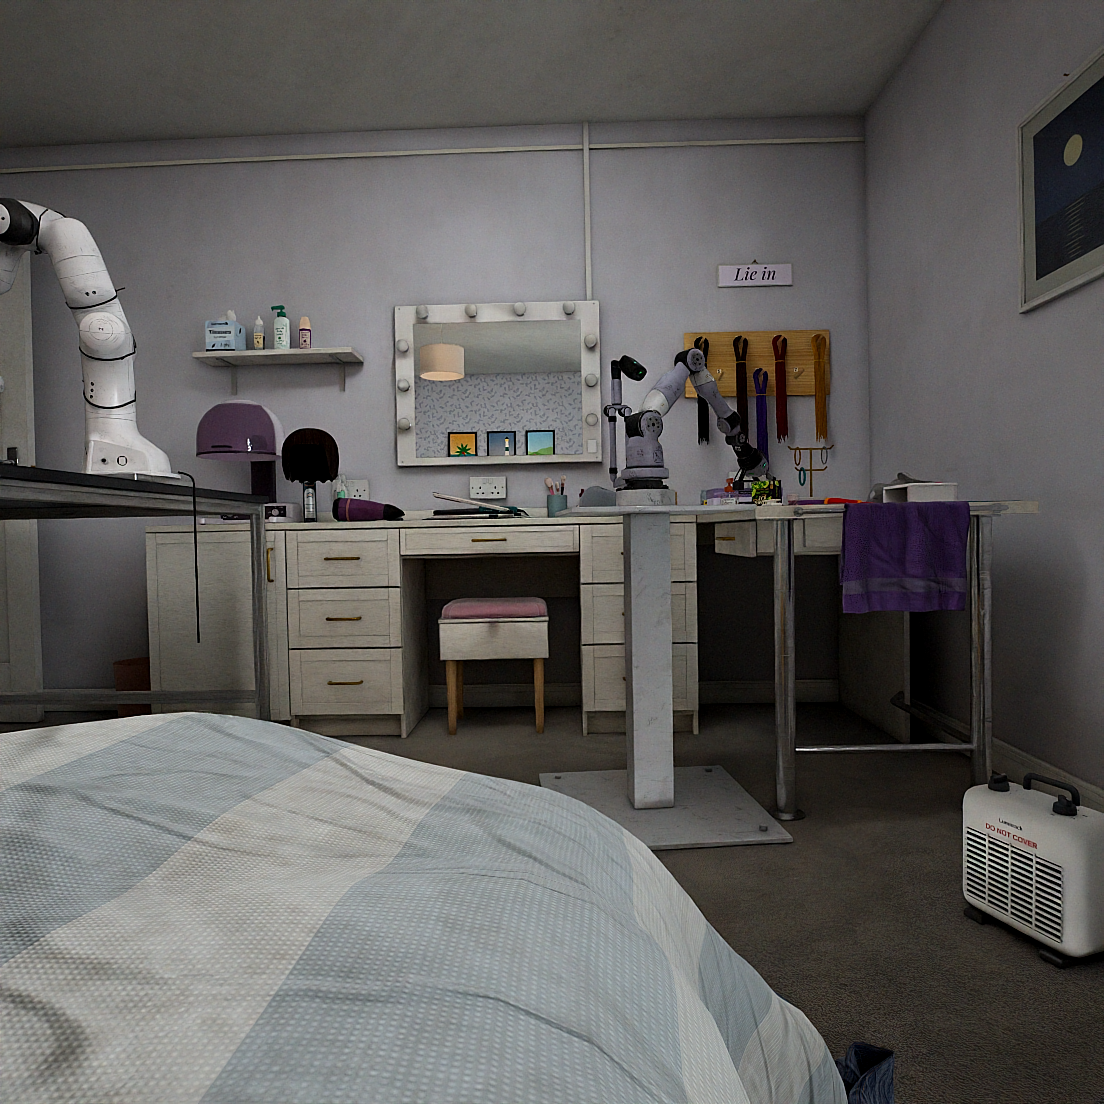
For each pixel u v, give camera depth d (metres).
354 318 3.070
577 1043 0.096
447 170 3.047
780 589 1.827
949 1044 1.009
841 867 1.557
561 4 2.334
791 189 3.011
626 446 1.903
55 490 1.434
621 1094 0.090
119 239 3.090
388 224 3.058
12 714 2.918
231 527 2.616
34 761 0.185
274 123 2.976
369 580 2.608
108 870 0.138
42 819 0.153
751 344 3.012
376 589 2.608
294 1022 0.089
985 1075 0.949
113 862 0.141
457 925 0.116
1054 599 1.874
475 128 3.040
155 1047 0.084
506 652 2.633
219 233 3.078
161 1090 0.077
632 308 3.039
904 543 1.693
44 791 0.167
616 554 2.586
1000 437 2.098
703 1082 0.114
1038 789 1.925
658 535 1.866
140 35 2.424
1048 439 1.885
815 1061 0.349
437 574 3.050
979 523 1.809
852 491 3.031
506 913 0.122
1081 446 1.762
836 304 3.017
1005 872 1.267
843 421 3.026
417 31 2.447
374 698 2.619
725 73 2.707
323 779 0.207
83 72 2.608
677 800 1.931
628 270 3.036
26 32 2.388
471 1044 0.088
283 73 2.653
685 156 3.020
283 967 0.101
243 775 0.197
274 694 2.629
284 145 3.063
